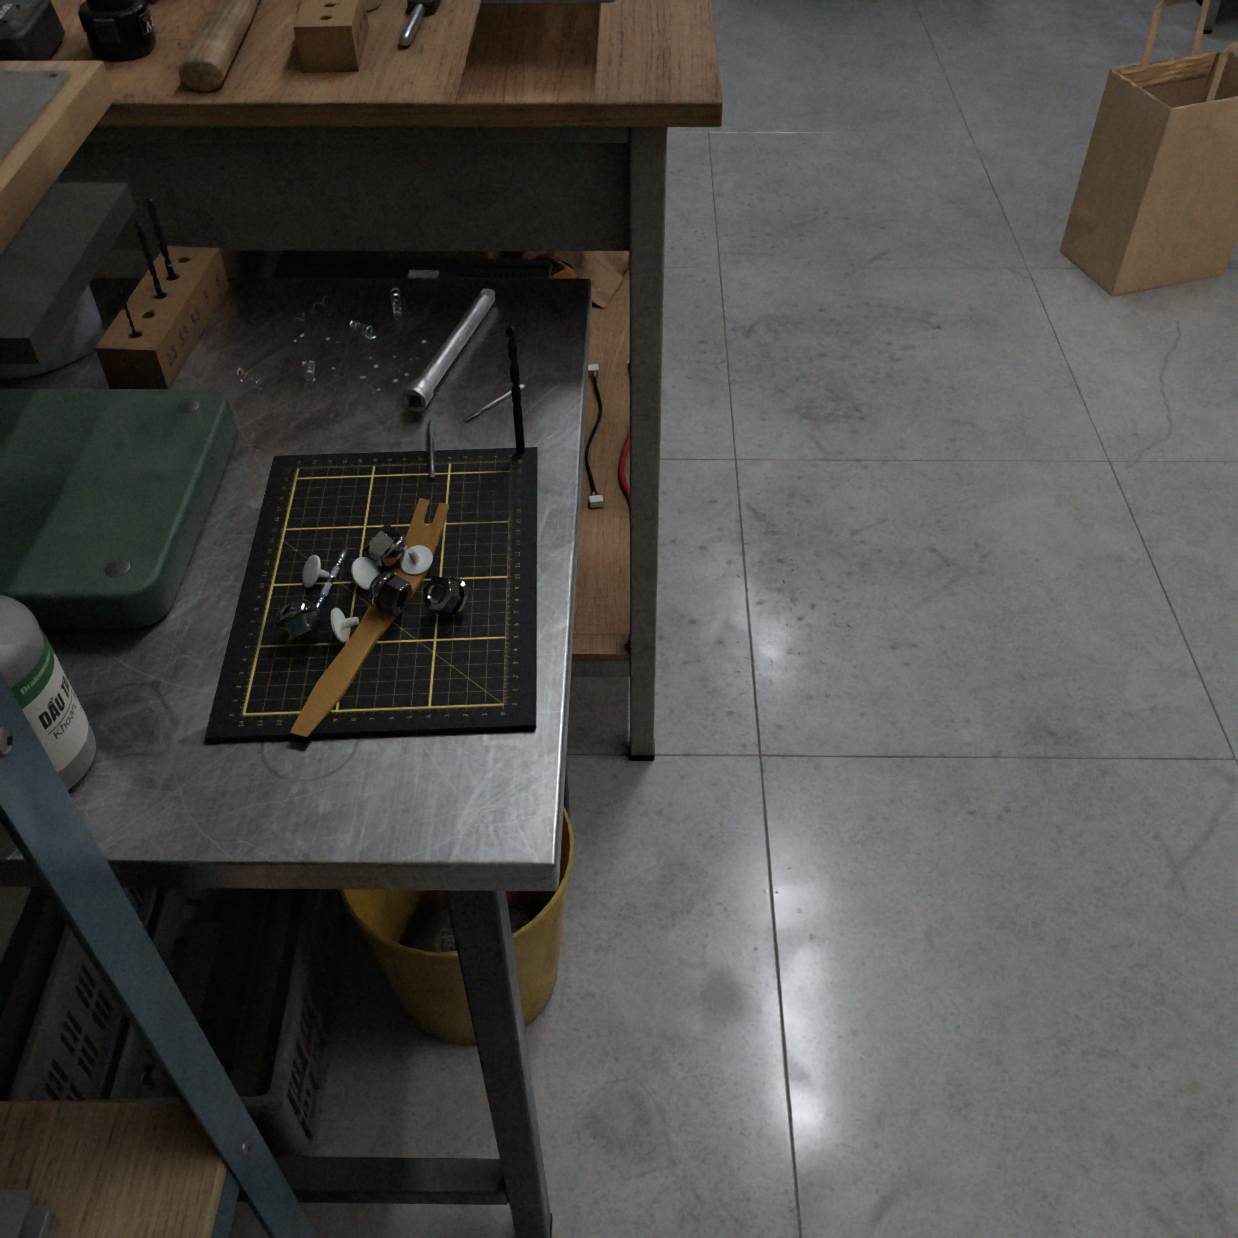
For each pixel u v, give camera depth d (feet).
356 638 2.260
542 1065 4.138
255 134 3.154
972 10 10.877
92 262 2.138
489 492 2.570
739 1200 3.829
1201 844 4.739
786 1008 4.276
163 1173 2.311
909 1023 4.235
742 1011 4.269
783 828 4.802
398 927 4.347
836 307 7.459
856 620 5.597
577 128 3.130
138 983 1.913
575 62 3.119
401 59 3.139
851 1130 3.979
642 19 3.322
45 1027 3.682
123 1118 2.384
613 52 3.163
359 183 3.346
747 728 5.156
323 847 1.968
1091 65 10.008
